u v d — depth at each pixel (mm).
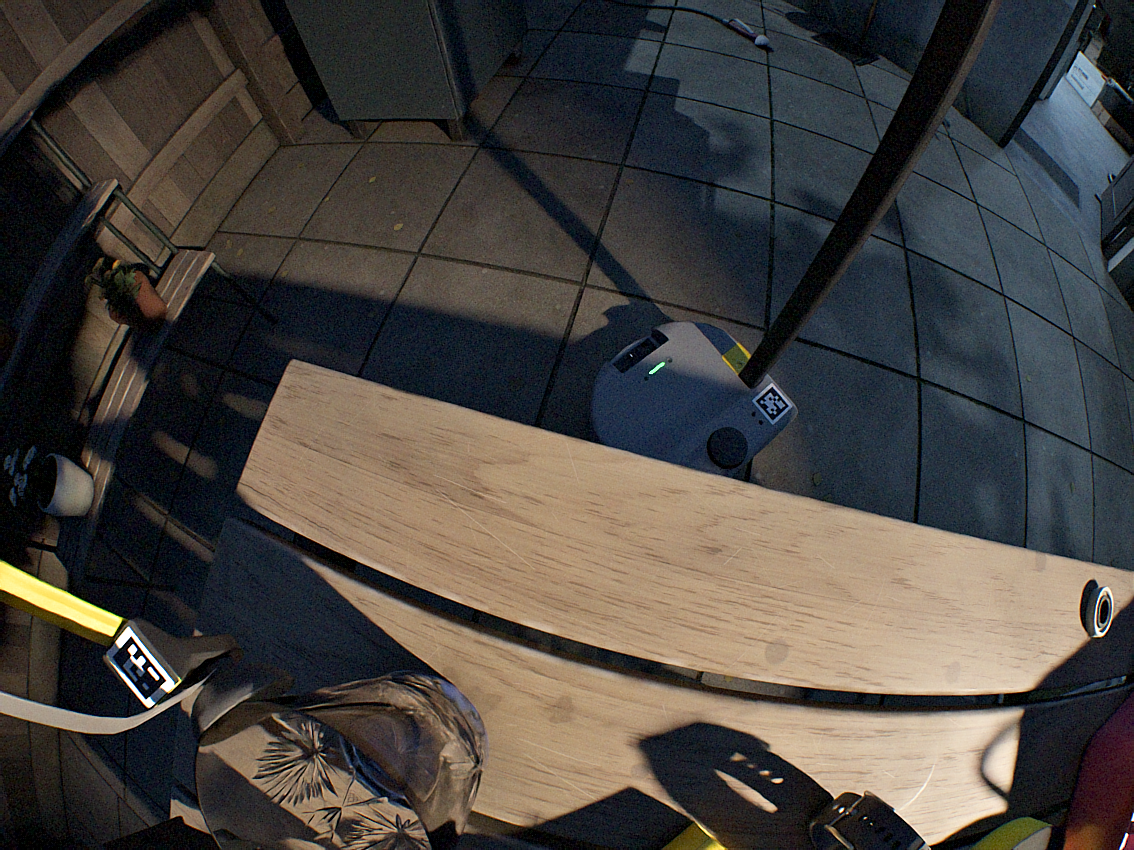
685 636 177
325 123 1501
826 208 1166
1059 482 799
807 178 1213
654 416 813
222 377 1115
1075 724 108
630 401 826
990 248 1104
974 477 852
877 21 1443
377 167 1346
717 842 134
